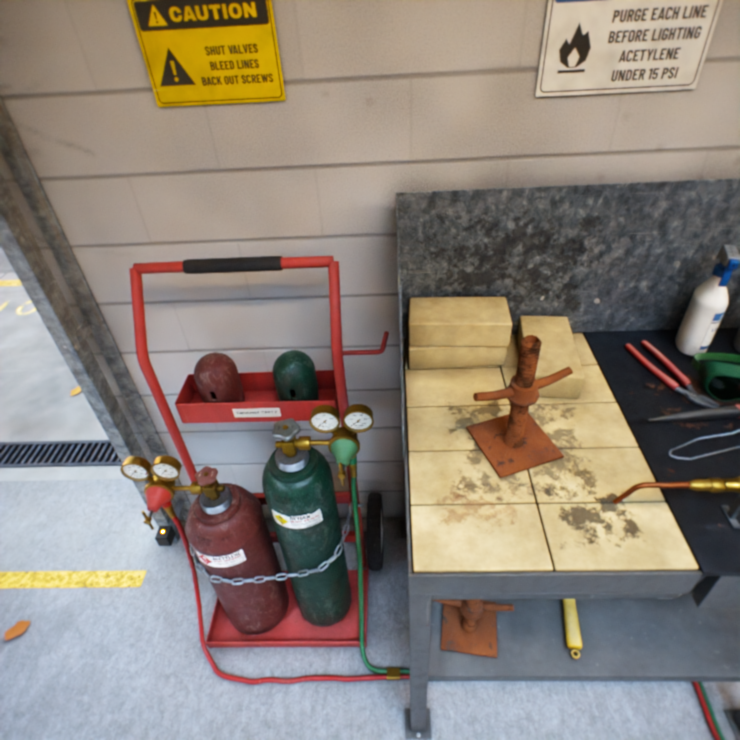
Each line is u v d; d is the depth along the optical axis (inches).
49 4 35.90
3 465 86.15
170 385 58.84
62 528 76.15
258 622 60.59
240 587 55.08
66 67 38.37
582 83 38.29
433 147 41.57
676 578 32.40
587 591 33.66
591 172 42.62
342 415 50.04
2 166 43.18
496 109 39.69
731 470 37.69
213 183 43.78
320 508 48.62
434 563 33.26
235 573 53.25
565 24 35.96
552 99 39.17
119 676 60.10
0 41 37.38
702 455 38.62
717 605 34.73
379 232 46.37
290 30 36.62
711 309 44.38
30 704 58.30
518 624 52.86
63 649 62.77
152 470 48.00
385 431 63.11
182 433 64.00
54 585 69.23
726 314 49.78
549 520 35.28
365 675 58.48
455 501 36.83
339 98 39.39
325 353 55.43
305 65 38.01
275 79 38.48
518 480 37.96
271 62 37.77
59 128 41.15
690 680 49.09
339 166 42.68
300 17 36.12
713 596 33.95
